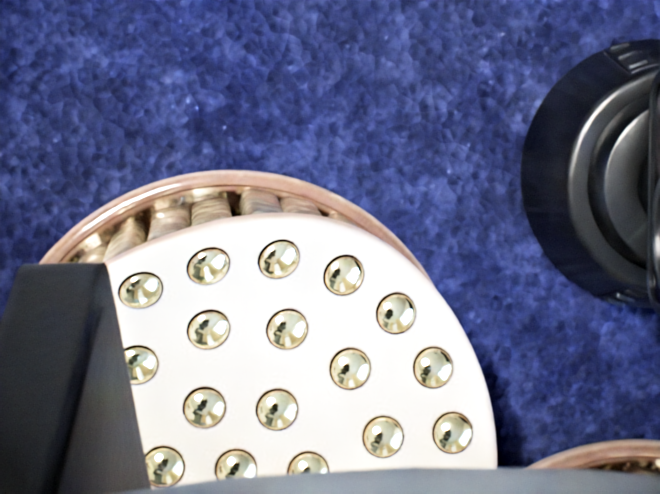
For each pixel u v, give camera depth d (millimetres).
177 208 220
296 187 226
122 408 72
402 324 198
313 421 197
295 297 194
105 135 226
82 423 63
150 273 185
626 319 238
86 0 224
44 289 67
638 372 239
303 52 229
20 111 224
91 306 67
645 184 217
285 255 190
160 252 183
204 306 190
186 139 228
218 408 194
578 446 239
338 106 230
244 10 227
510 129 234
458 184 234
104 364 68
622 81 220
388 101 231
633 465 236
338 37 230
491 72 233
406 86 232
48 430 60
